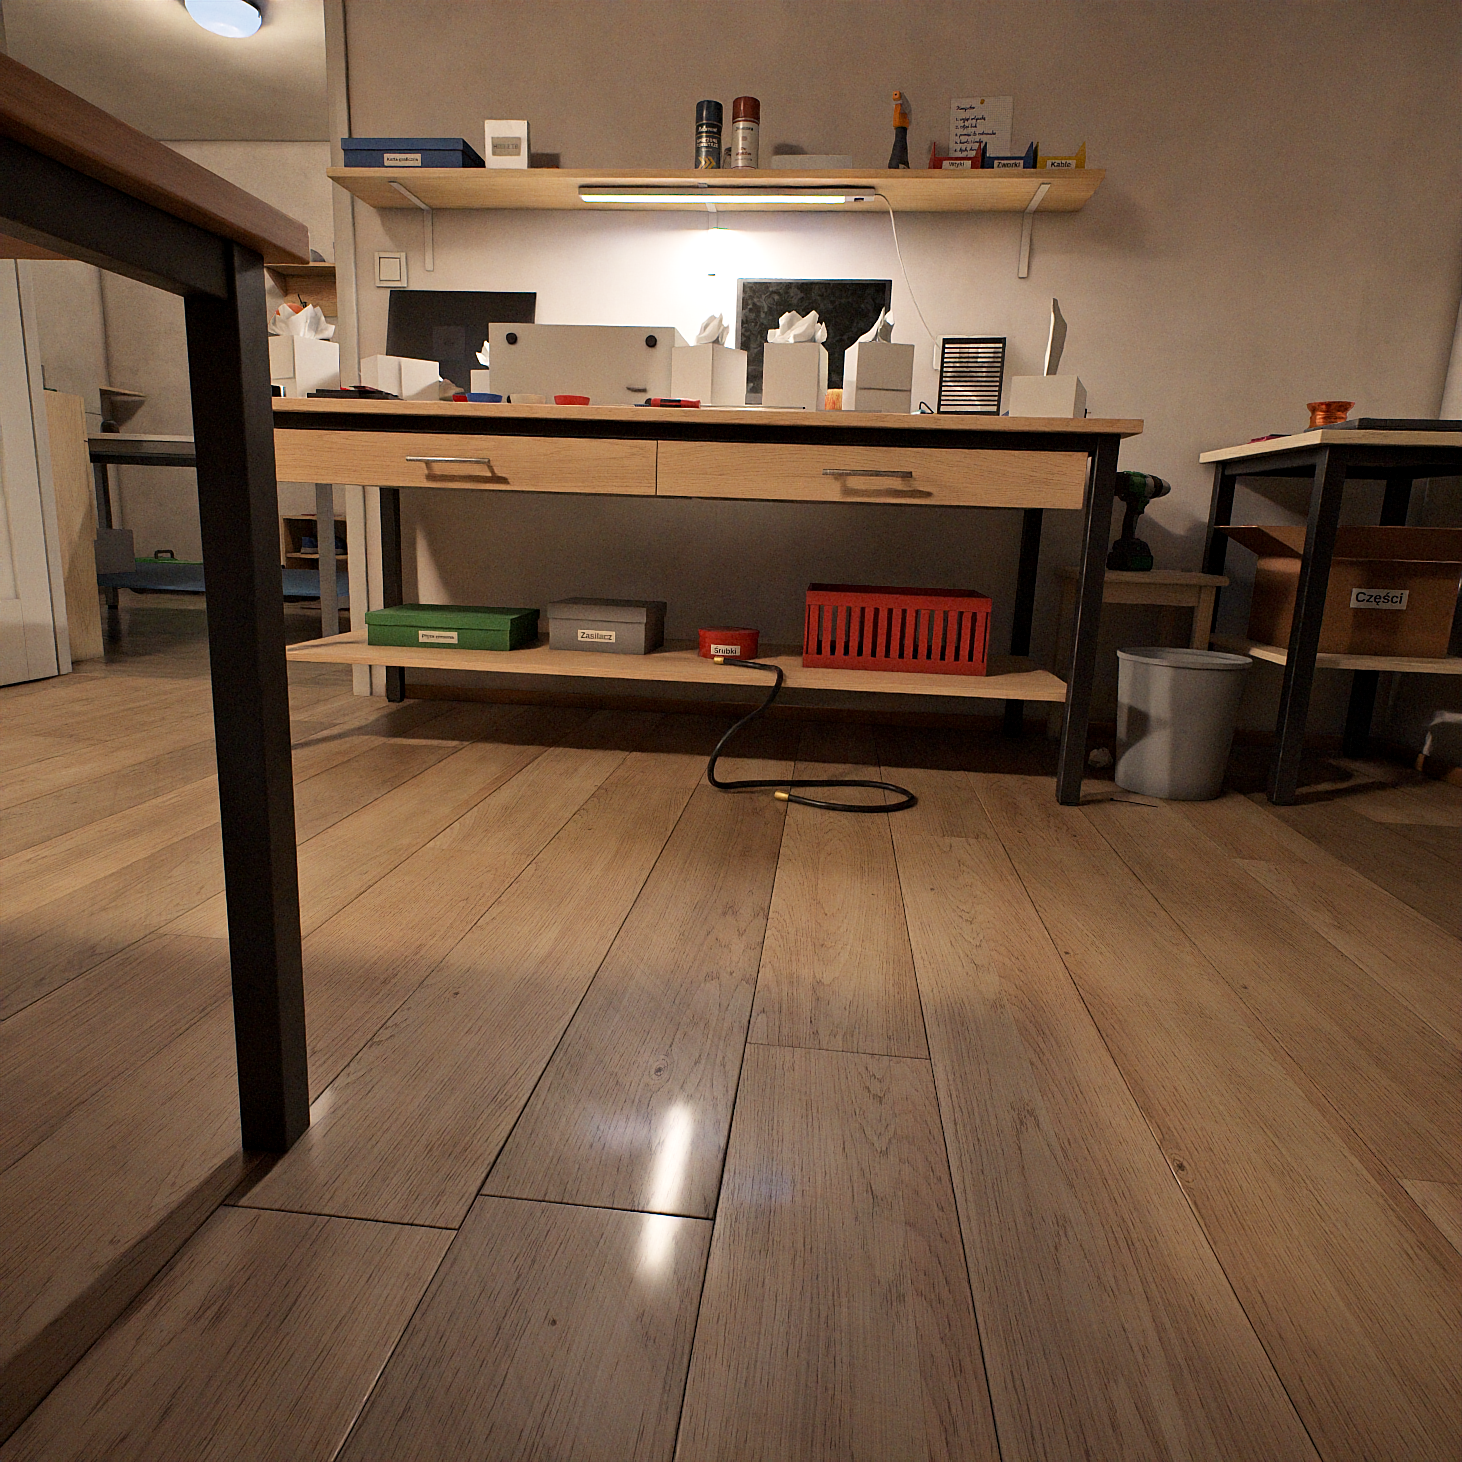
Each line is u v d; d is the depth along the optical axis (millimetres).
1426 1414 632
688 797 1951
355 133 2591
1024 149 2428
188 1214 764
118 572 4071
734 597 2719
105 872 1452
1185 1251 764
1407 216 2368
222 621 751
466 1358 643
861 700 2736
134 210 607
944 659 2330
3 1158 822
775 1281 717
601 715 2721
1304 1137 915
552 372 2118
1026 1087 978
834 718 2740
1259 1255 763
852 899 1450
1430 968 1291
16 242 730
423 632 2301
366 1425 595
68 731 2311
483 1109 909
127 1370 627
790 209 2496
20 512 2815
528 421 1960
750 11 2435
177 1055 981
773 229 2525
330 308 5847
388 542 2703
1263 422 2489
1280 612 2224
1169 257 2440
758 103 2329
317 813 1764
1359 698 2507
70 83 5042
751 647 2304
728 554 2698
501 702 2837
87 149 536
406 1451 579
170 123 5511
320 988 1126
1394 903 1519
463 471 1999
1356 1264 758
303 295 5850
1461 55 2295
